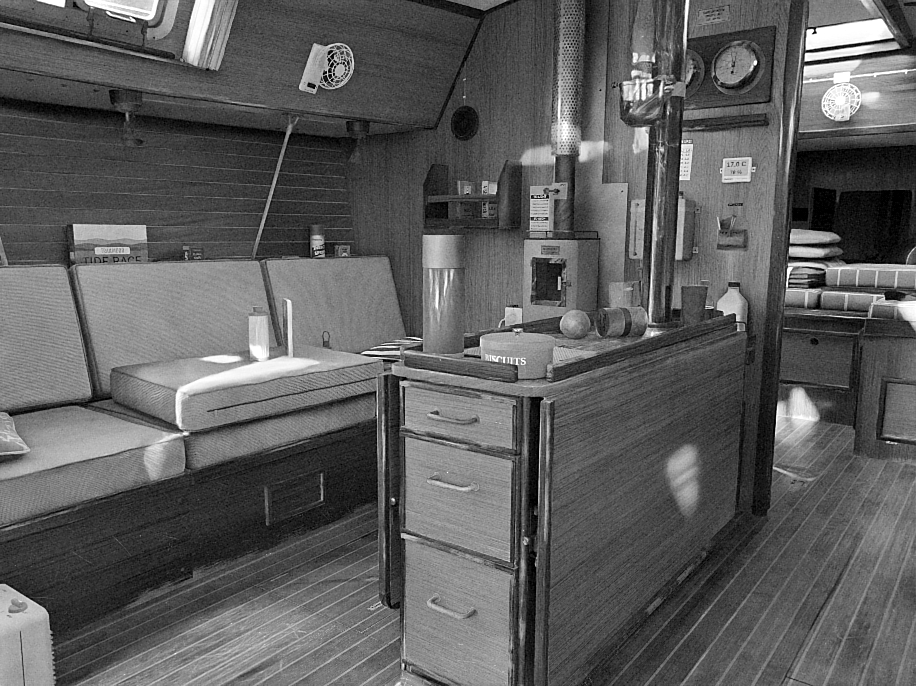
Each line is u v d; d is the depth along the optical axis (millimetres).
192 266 2715
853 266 3823
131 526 1927
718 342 1963
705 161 2583
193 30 2363
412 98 3092
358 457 2585
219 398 2037
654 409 1646
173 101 2630
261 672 1675
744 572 2182
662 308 2078
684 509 1874
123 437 1948
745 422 2609
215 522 2133
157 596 2008
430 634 1496
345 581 2102
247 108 2760
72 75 2252
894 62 3624
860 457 3305
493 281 3169
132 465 1891
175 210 3014
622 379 1491
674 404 1744
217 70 2459
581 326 1802
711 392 1957
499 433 1334
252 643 1790
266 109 2777
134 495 1902
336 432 2460
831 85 3792
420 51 2974
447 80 3140
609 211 2801
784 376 3985
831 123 3811
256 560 2231
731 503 2210
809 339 3889
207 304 2723
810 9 2964
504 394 1338
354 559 2241
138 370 2266
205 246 3094
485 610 1403
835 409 3869
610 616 1558
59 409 2248
